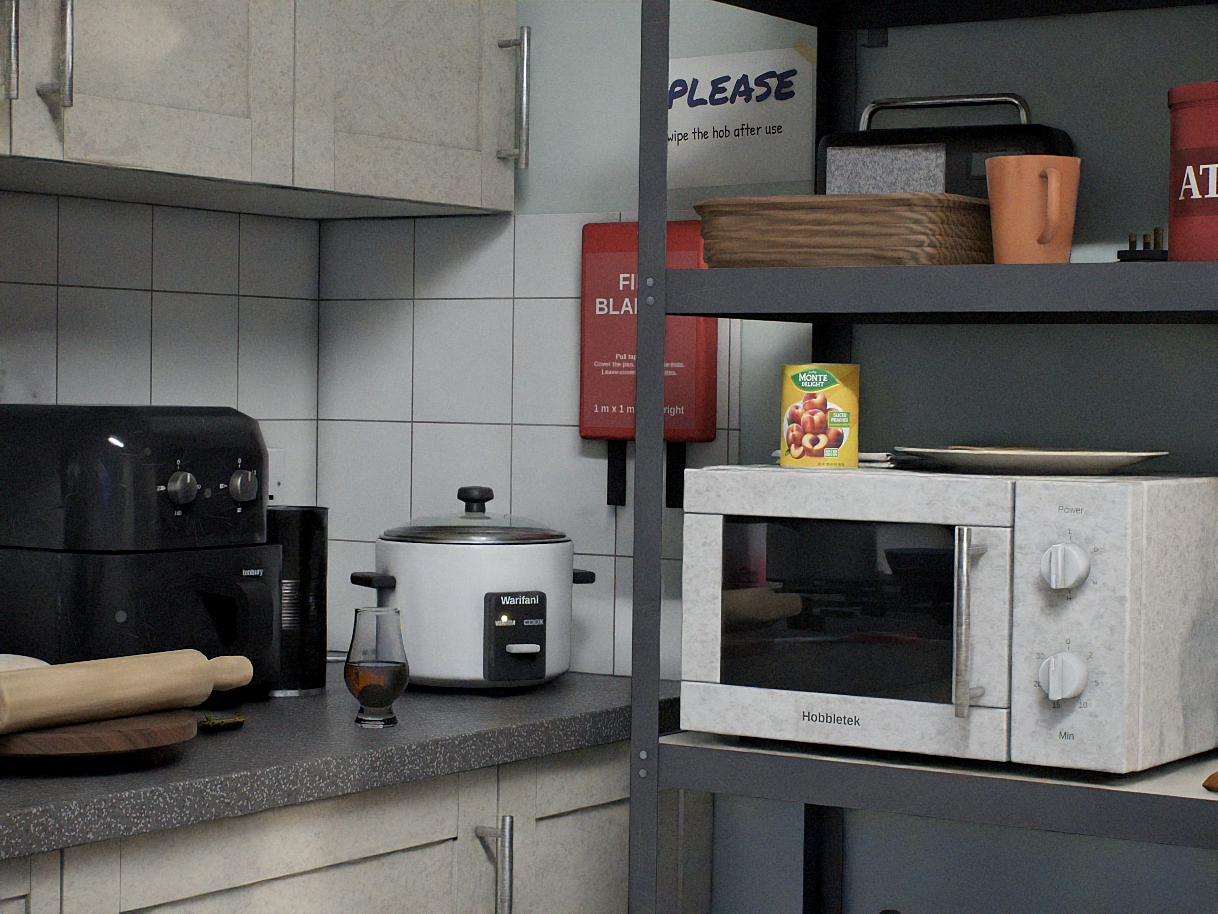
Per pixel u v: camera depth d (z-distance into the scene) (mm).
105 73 2502
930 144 2626
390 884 2462
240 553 2640
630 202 3007
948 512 2358
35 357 2856
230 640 2631
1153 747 2318
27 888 2062
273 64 2697
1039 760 2312
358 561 3227
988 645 2337
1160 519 2317
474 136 3003
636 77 3000
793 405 2507
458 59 2973
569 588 2859
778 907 2911
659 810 2860
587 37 3037
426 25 2922
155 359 3014
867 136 2666
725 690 2490
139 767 2251
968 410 2774
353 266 3225
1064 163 2356
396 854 2468
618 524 3014
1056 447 2607
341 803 2388
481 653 2778
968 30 2768
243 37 2666
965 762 2426
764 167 2905
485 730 2532
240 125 2657
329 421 3250
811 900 2853
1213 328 2623
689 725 2513
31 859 2065
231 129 2646
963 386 2777
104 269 2941
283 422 3207
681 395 2921
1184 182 2319
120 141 2514
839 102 2835
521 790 2628
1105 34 2683
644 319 2524
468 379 3130
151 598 2533
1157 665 2321
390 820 2450
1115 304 2259
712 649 2497
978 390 2767
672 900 2888
